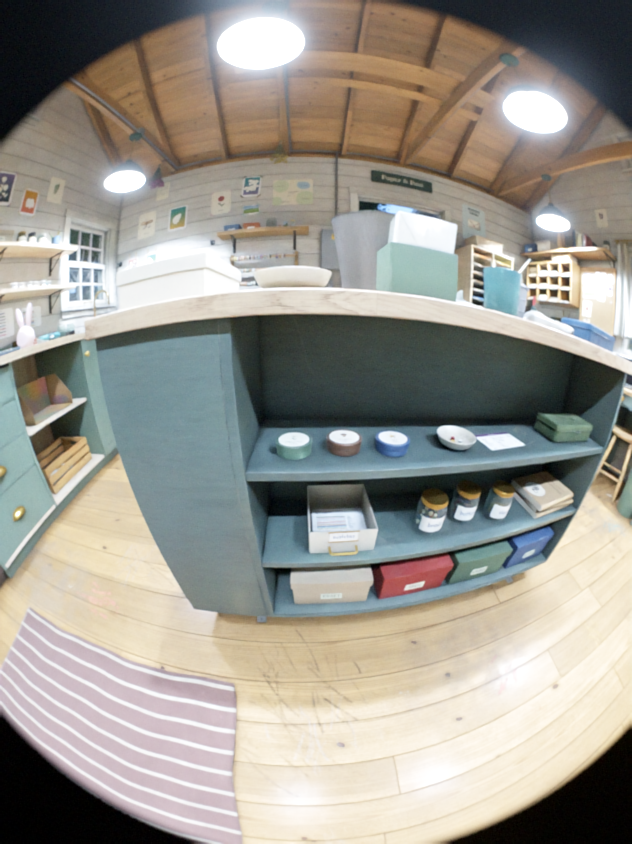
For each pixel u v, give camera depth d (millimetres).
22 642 256
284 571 777
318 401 633
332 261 1968
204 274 338
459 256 1940
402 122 1188
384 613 726
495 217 1820
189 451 407
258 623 686
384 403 645
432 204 1798
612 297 1071
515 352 605
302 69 674
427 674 503
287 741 333
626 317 964
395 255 358
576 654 360
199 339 338
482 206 1778
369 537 552
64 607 508
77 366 1133
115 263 1784
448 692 432
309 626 689
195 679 461
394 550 567
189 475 426
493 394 653
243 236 1857
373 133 1363
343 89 893
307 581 623
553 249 1533
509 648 506
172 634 588
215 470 425
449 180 1674
